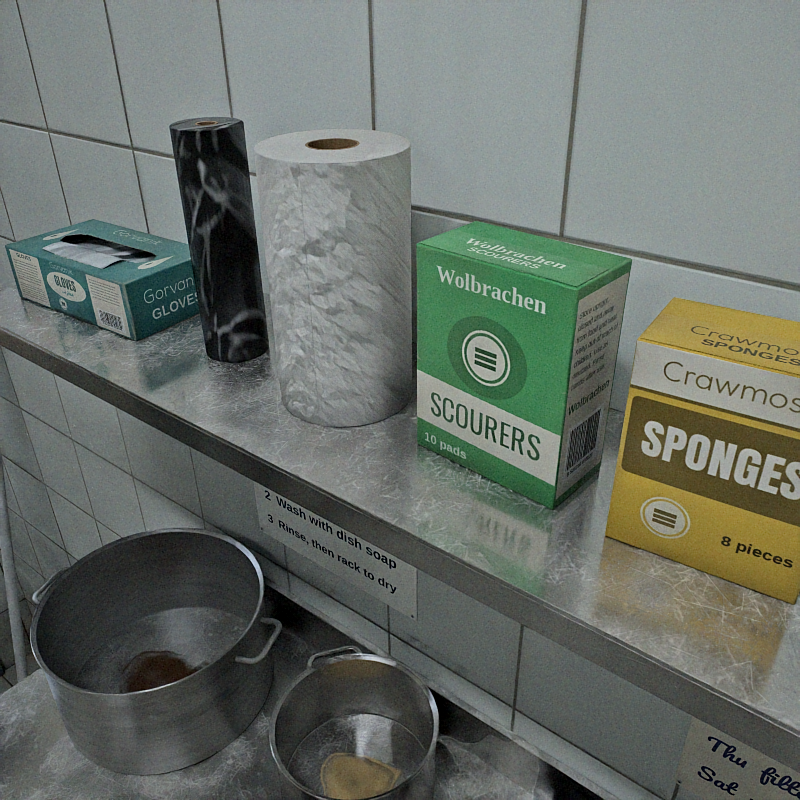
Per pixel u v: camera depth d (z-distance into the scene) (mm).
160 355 758
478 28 589
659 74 520
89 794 967
